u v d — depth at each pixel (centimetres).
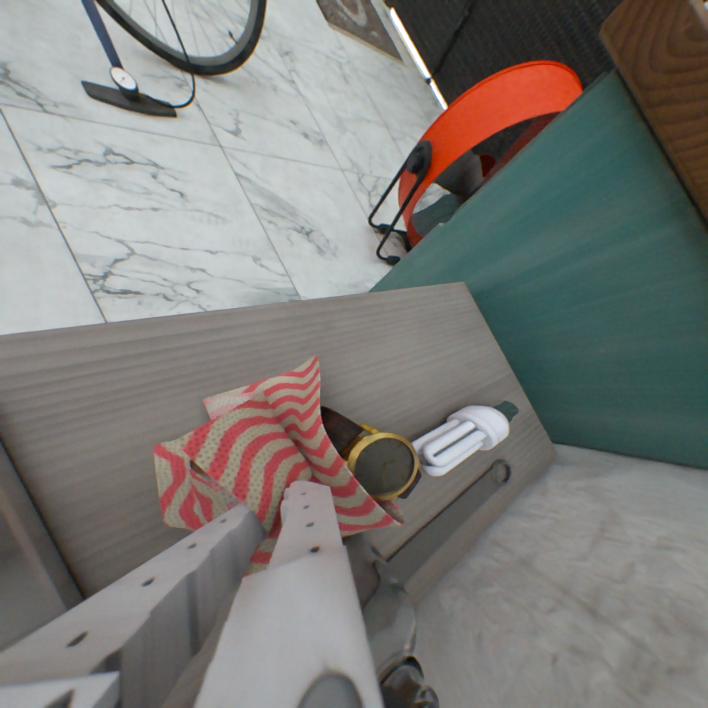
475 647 12.6
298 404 13.0
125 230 69.1
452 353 22.3
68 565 9.2
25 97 66.6
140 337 12.1
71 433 10.1
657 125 13.8
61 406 10.2
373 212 101.3
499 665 11.7
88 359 11.0
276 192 96.4
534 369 27.0
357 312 18.6
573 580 14.3
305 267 93.3
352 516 9.6
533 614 13.2
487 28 150.0
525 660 11.6
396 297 20.9
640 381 19.9
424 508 16.7
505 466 21.5
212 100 94.1
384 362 18.5
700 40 11.8
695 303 15.9
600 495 19.7
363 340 18.1
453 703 10.9
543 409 28.2
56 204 63.5
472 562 17.2
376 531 14.8
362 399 16.8
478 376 23.1
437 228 30.9
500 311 27.4
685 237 15.2
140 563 10.1
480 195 24.0
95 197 67.9
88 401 10.6
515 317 26.3
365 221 115.3
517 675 11.2
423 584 15.3
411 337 20.5
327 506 6.4
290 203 98.1
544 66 57.0
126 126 76.8
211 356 13.3
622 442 22.9
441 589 16.0
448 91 181.7
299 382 13.6
